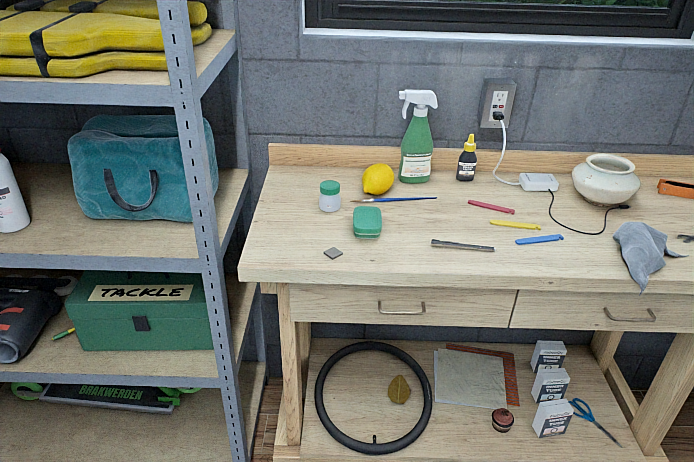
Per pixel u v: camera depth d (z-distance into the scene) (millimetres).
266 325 1837
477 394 1661
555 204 1325
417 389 1676
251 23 1282
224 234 1212
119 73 971
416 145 1338
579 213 1291
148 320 1351
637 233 1123
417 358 1786
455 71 1338
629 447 1519
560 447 1514
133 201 1209
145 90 929
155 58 969
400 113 1402
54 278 1557
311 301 1164
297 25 1282
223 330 1245
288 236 1176
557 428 1526
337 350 1808
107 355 1396
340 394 1652
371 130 1430
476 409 1617
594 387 1700
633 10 1331
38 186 1379
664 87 1352
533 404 1638
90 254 1136
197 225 1081
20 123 1435
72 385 1745
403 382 1695
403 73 1343
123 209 1221
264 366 1909
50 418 1704
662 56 1309
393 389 1670
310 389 1666
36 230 1207
